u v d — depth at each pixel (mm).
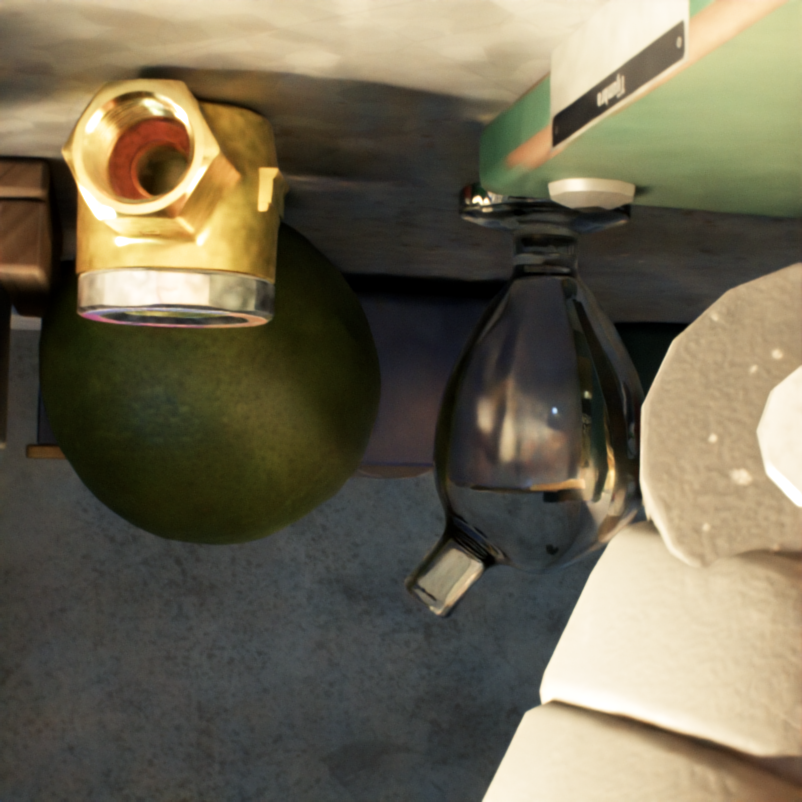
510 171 225
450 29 190
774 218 319
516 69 208
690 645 56
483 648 1276
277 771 1242
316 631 1251
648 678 56
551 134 198
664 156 206
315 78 216
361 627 1258
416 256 398
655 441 60
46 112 239
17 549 1208
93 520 1220
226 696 1236
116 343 288
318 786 1248
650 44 161
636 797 53
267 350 292
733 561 57
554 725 57
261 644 1242
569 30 188
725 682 54
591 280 436
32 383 1214
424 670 1267
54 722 1209
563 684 58
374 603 1260
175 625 1230
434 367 430
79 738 1213
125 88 209
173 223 213
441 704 1268
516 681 1281
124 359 288
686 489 59
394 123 244
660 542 59
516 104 219
